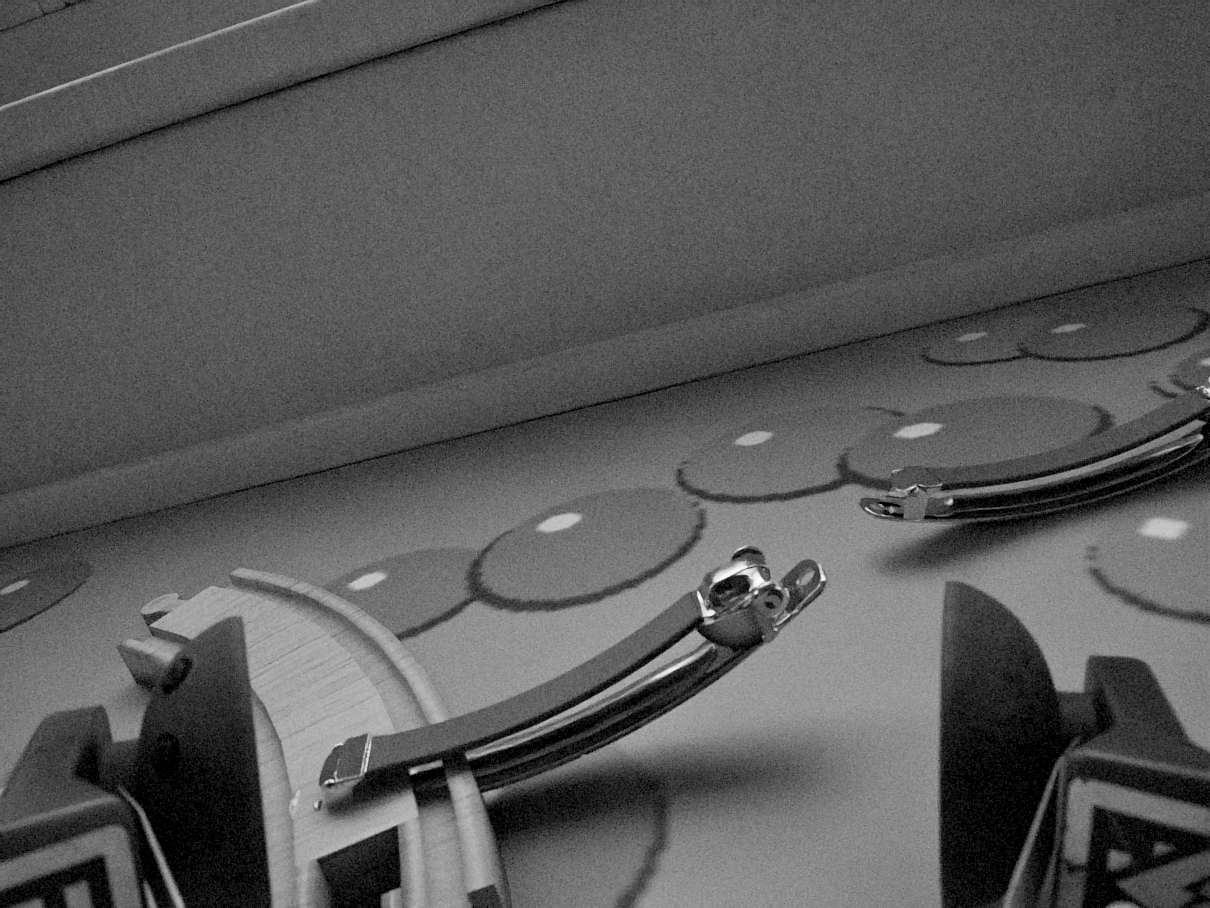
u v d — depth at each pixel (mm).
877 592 188
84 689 245
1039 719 100
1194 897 75
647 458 290
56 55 462
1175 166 351
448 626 224
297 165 368
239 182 371
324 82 355
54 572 346
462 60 349
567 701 152
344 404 407
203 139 365
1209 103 342
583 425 337
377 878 145
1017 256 326
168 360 403
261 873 94
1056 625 163
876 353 324
